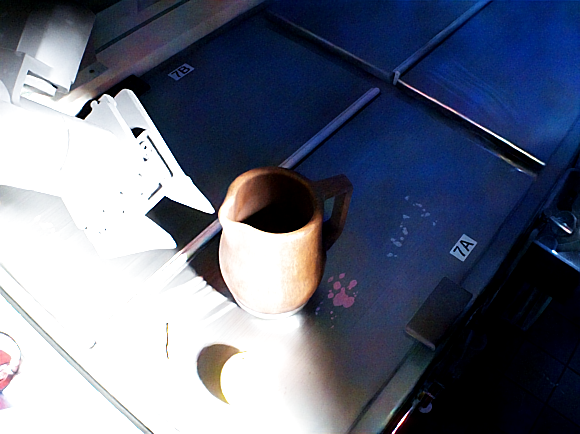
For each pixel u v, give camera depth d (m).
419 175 0.908
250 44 1.051
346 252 0.810
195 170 0.865
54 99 0.896
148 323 0.717
